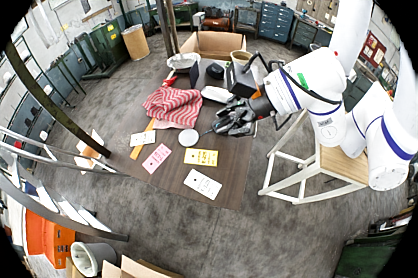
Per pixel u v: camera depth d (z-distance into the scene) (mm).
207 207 1009
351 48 130
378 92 154
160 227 933
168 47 541
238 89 227
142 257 788
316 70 166
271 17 1934
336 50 171
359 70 648
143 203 1029
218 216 975
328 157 355
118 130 421
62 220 317
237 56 501
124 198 1045
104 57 1947
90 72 2131
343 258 476
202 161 358
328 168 338
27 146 1058
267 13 1884
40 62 925
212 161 357
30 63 673
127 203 1024
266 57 2033
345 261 421
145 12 2641
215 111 435
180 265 770
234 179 332
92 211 913
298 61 194
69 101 1878
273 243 814
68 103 1693
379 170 127
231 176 336
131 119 439
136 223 941
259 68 1841
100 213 957
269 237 846
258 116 292
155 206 1019
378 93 155
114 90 1782
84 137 265
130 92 1706
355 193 856
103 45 1586
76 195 1022
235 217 958
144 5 2312
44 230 487
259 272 694
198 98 441
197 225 942
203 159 361
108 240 832
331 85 160
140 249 825
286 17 1779
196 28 2915
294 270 635
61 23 910
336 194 473
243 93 235
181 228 931
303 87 187
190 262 786
